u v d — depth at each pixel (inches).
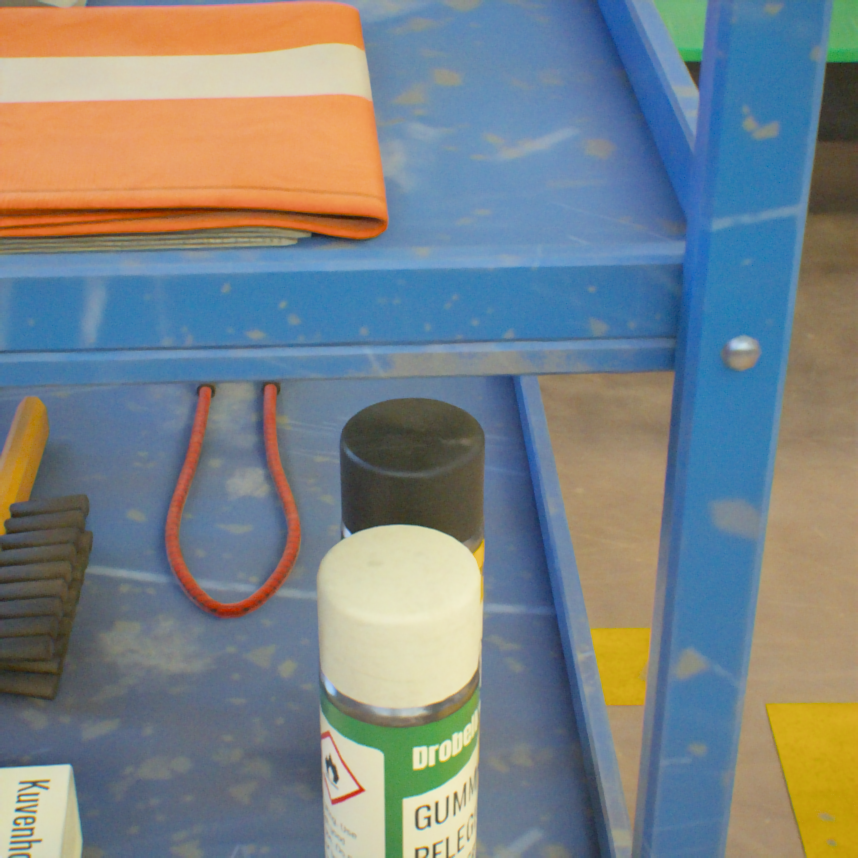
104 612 39.71
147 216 22.90
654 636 22.81
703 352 20.06
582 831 34.02
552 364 21.05
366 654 26.61
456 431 30.53
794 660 47.36
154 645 38.73
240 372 20.88
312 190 23.44
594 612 49.09
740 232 19.29
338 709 27.59
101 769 35.42
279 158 24.27
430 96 27.53
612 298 20.62
